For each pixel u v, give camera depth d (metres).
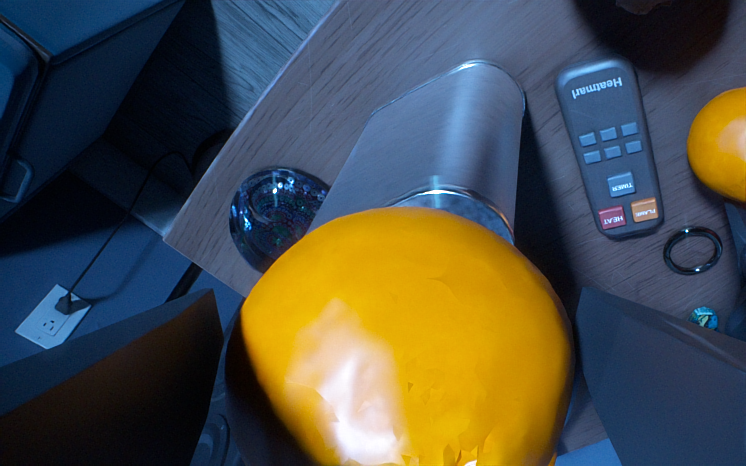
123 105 0.919
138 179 1.005
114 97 0.803
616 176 0.270
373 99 0.265
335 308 0.065
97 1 0.567
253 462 0.073
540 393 0.072
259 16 0.791
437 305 0.067
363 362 0.063
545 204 0.306
